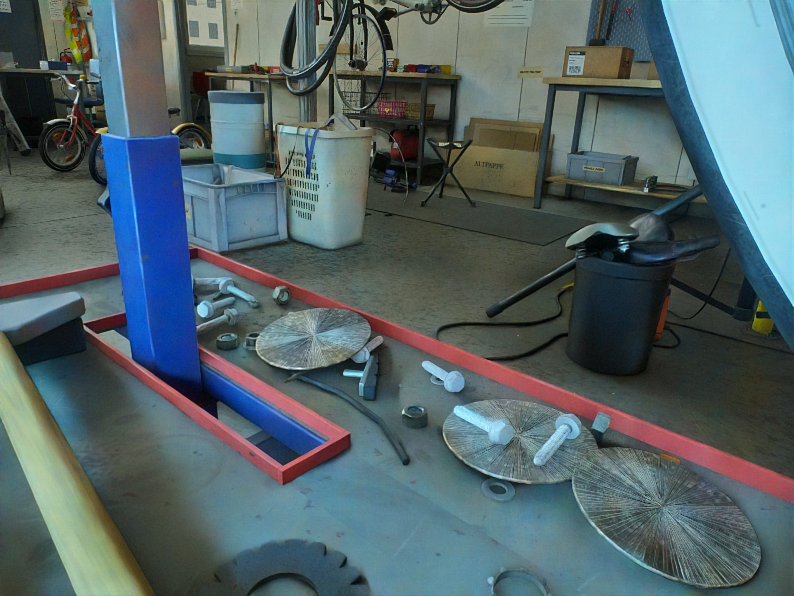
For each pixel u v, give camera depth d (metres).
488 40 4.571
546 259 2.848
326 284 2.376
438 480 0.357
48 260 2.524
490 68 4.621
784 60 0.149
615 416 0.415
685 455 0.387
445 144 3.885
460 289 2.383
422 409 0.415
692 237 3.298
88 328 0.518
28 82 8.133
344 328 0.515
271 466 0.349
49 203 3.571
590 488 0.331
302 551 0.295
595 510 0.316
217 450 0.376
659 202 4.107
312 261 2.664
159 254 0.432
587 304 1.693
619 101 4.094
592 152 4.116
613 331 1.666
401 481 0.354
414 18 4.923
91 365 0.477
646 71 3.939
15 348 0.461
